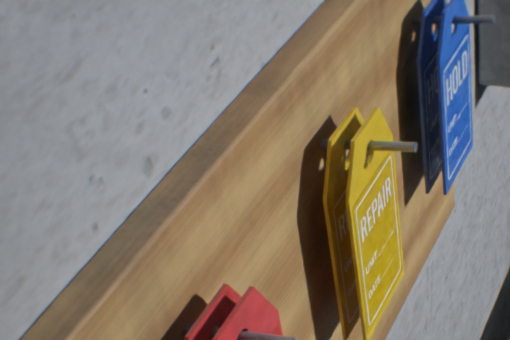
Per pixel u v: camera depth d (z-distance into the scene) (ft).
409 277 2.209
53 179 1.074
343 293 1.685
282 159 1.477
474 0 2.521
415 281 2.261
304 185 1.571
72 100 1.079
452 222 2.708
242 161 1.357
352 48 1.654
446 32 1.848
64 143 1.080
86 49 1.085
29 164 1.032
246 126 1.358
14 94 0.990
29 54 1.000
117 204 1.198
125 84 1.167
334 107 1.628
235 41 1.397
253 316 1.279
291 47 1.527
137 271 1.159
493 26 2.543
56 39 1.035
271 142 1.431
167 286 1.229
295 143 1.510
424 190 2.196
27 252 1.055
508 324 3.772
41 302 1.093
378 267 1.711
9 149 0.998
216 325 1.273
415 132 2.060
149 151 1.243
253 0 1.424
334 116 1.635
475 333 3.244
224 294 1.279
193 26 1.285
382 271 1.735
